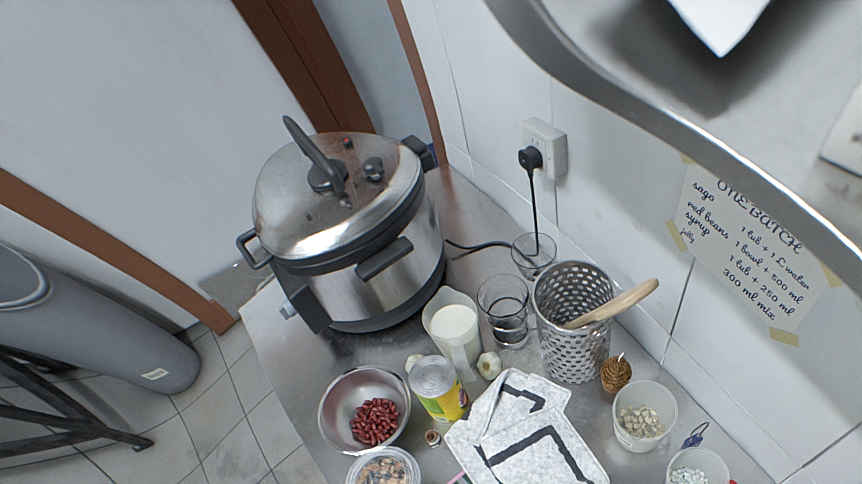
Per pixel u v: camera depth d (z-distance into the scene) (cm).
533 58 25.9
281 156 69.3
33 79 135.7
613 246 76.6
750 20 20.6
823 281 47.7
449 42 69.7
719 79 22.3
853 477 65.0
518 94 63.8
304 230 64.6
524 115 67.3
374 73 167.1
